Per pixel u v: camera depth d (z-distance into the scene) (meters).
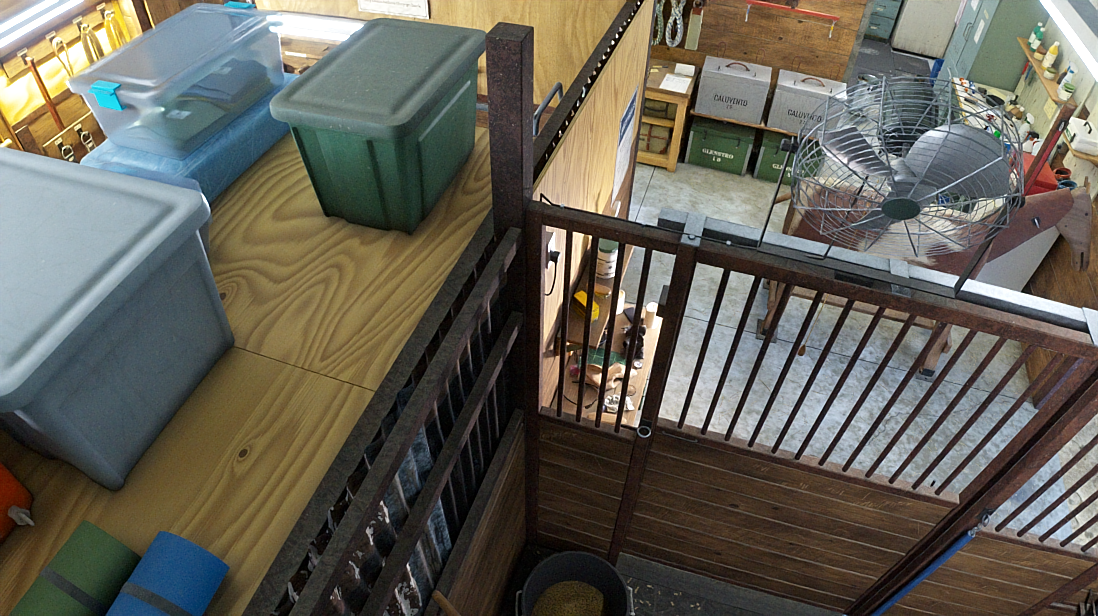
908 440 3.958
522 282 2.018
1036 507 3.615
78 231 1.230
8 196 1.314
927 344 1.845
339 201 1.879
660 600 3.257
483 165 2.172
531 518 3.238
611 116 2.787
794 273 1.696
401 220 1.880
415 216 1.885
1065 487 3.706
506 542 2.859
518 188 1.762
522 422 2.585
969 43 5.653
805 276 1.691
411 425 1.402
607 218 1.813
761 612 3.213
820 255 1.731
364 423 1.448
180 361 1.420
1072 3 1.734
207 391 1.510
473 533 2.199
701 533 3.010
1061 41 4.659
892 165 1.269
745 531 2.883
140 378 1.302
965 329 4.634
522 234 1.878
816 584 3.045
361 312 1.701
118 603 1.029
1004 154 1.238
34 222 1.250
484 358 2.055
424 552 1.927
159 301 1.299
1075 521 3.541
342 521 1.243
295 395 1.512
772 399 2.219
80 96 4.025
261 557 1.237
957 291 1.570
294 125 1.692
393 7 3.587
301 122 1.636
